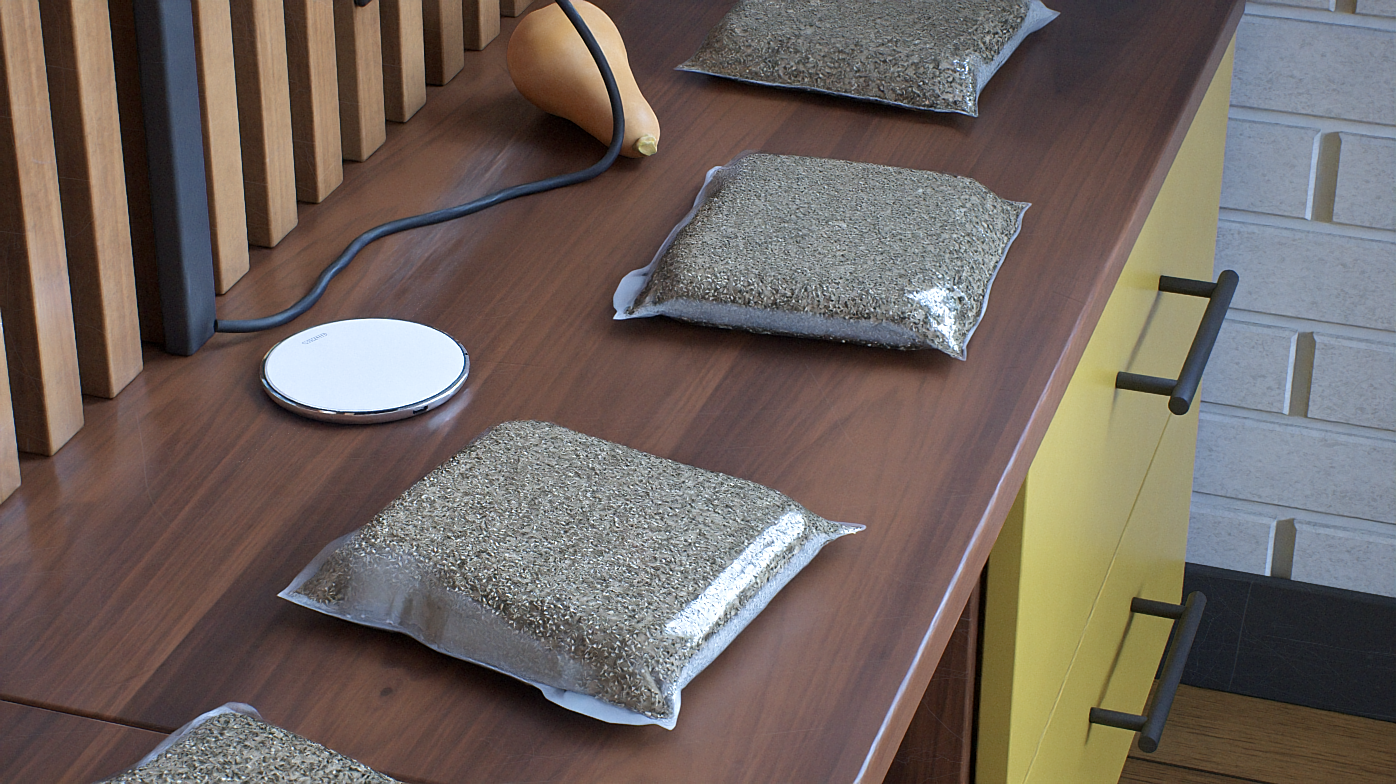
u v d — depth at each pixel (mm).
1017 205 1580
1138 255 1665
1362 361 2046
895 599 1257
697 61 1753
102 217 1370
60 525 1308
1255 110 1998
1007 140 1682
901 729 1203
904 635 1233
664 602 1196
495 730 1172
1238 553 2146
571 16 1609
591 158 1658
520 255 1549
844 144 1676
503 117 1708
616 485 1277
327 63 1583
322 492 1334
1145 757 2118
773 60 1734
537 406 1405
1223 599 2153
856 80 1717
